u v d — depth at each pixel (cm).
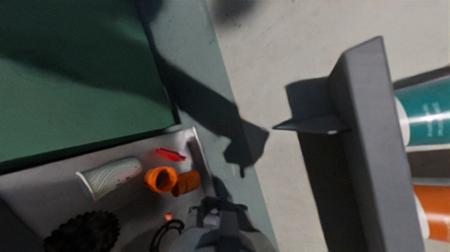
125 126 37.3
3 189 22.9
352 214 26.3
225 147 43.4
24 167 60.9
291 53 25.9
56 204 26.9
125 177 32.0
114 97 36.6
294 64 26.1
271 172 35.2
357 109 9.7
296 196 32.6
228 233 7.8
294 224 34.9
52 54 29.2
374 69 8.8
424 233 13.0
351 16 20.1
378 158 9.7
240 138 38.7
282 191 34.6
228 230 8.0
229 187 47.1
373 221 12.6
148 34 54.5
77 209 28.9
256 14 28.0
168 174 41.5
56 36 30.2
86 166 31.1
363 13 19.3
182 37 43.0
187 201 49.6
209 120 44.9
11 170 50.0
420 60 17.4
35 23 28.2
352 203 25.9
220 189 50.6
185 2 38.7
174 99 54.6
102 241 28.9
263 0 26.6
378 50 8.5
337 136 24.7
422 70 17.5
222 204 17.7
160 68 55.3
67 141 28.5
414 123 11.6
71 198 28.5
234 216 9.8
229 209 16.7
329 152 26.1
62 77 29.7
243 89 34.2
